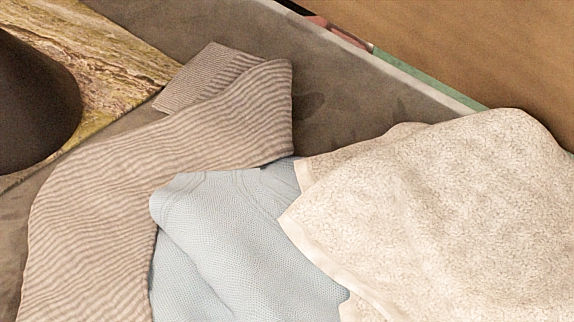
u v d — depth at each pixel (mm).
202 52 980
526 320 732
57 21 1021
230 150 890
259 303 750
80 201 864
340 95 942
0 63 878
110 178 881
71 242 825
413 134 837
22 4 1041
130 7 1036
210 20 1018
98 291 789
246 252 784
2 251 842
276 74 931
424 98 935
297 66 970
